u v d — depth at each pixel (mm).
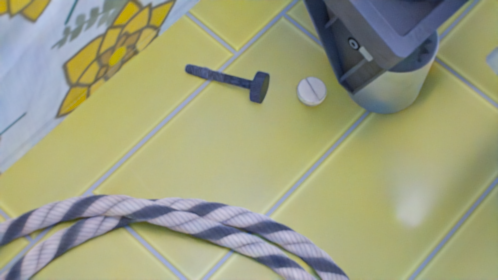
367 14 420
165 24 550
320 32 496
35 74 470
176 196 513
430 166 528
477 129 539
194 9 563
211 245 502
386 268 502
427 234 511
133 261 496
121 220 496
